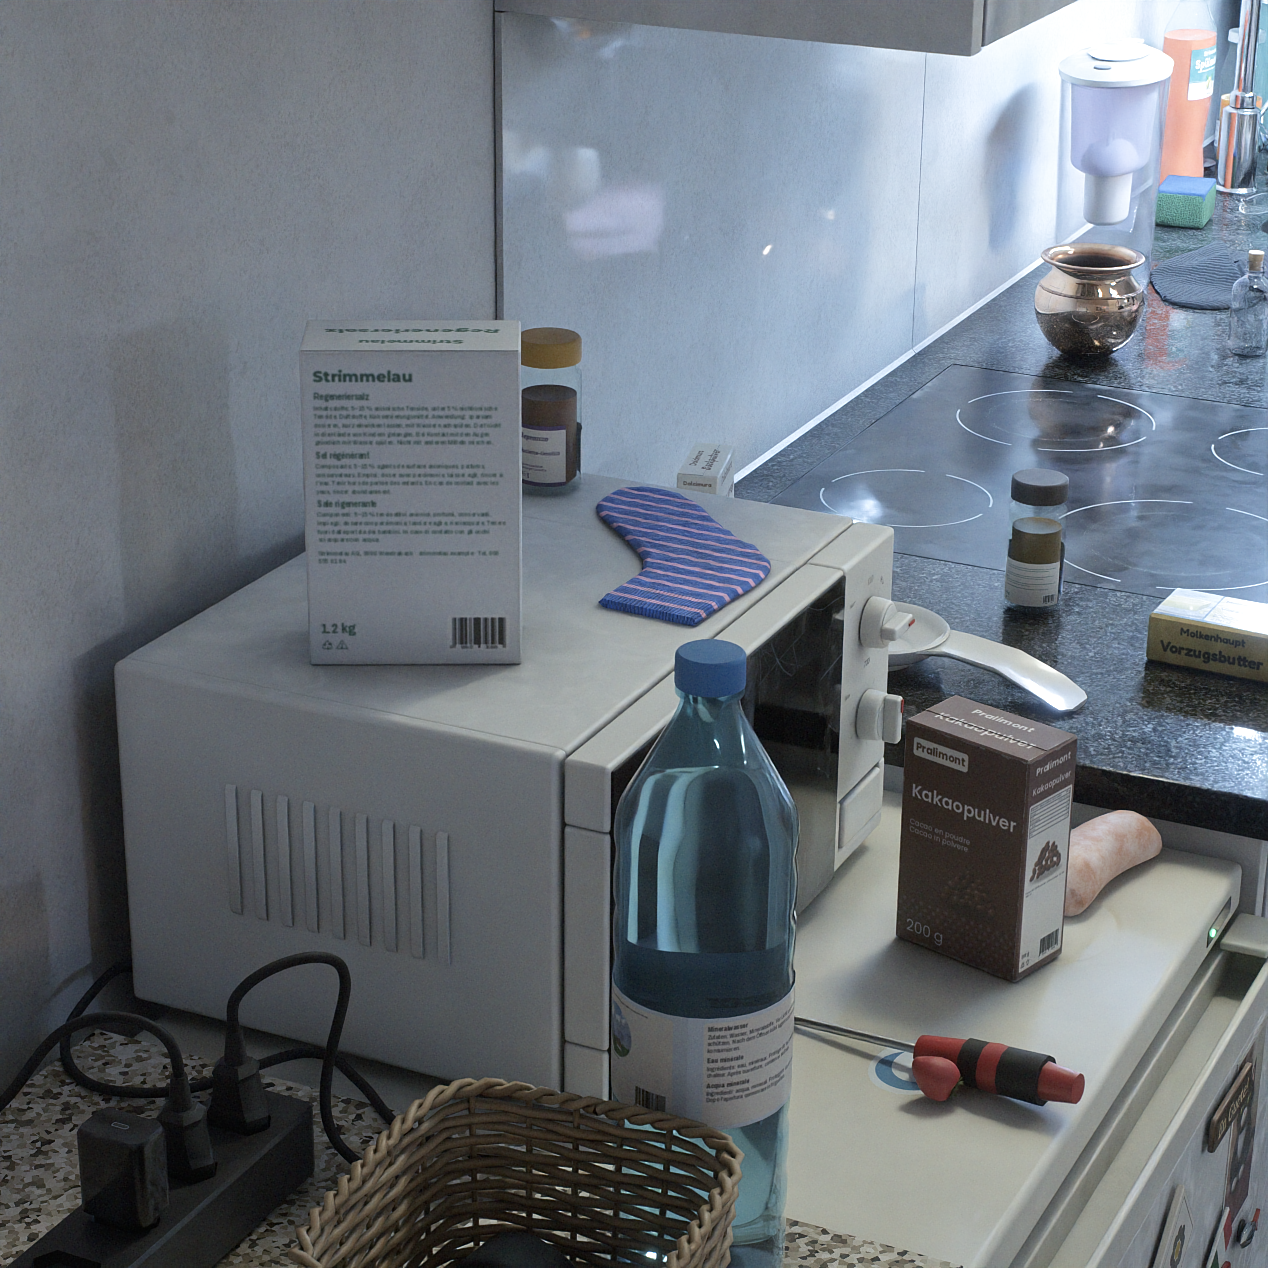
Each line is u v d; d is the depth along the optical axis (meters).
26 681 1.632
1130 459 2.569
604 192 2.177
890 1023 1.742
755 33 1.909
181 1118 1.453
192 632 1.695
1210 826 1.944
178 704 1.640
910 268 2.819
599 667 1.653
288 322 1.818
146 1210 1.413
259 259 1.775
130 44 1.616
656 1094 1.391
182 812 1.666
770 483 2.499
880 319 2.768
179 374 1.717
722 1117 1.389
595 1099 1.384
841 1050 1.712
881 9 1.865
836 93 2.565
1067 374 2.805
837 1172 1.591
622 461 2.290
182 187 1.687
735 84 2.362
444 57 1.938
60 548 1.639
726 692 1.337
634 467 2.313
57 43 1.557
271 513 1.839
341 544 1.623
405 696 1.612
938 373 2.803
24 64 1.534
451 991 1.625
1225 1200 1.899
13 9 1.518
